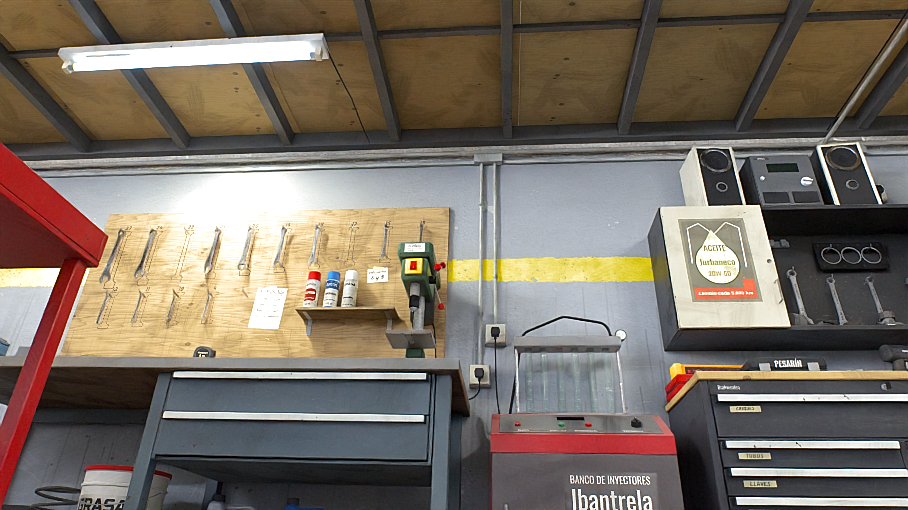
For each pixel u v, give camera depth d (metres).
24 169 0.946
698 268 2.494
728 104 3.037
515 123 3.217
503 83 2.841
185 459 1.957
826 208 2.605
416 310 2.445
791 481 1.863
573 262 2.859
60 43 2.807
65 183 3.372
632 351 2.623
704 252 2.527
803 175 2.716
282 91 3.055
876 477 1.847
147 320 2.874
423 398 1.971
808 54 2.732
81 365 2.096
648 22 2.503
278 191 3.214
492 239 2.958
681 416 2.253
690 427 2.143
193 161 3.309
